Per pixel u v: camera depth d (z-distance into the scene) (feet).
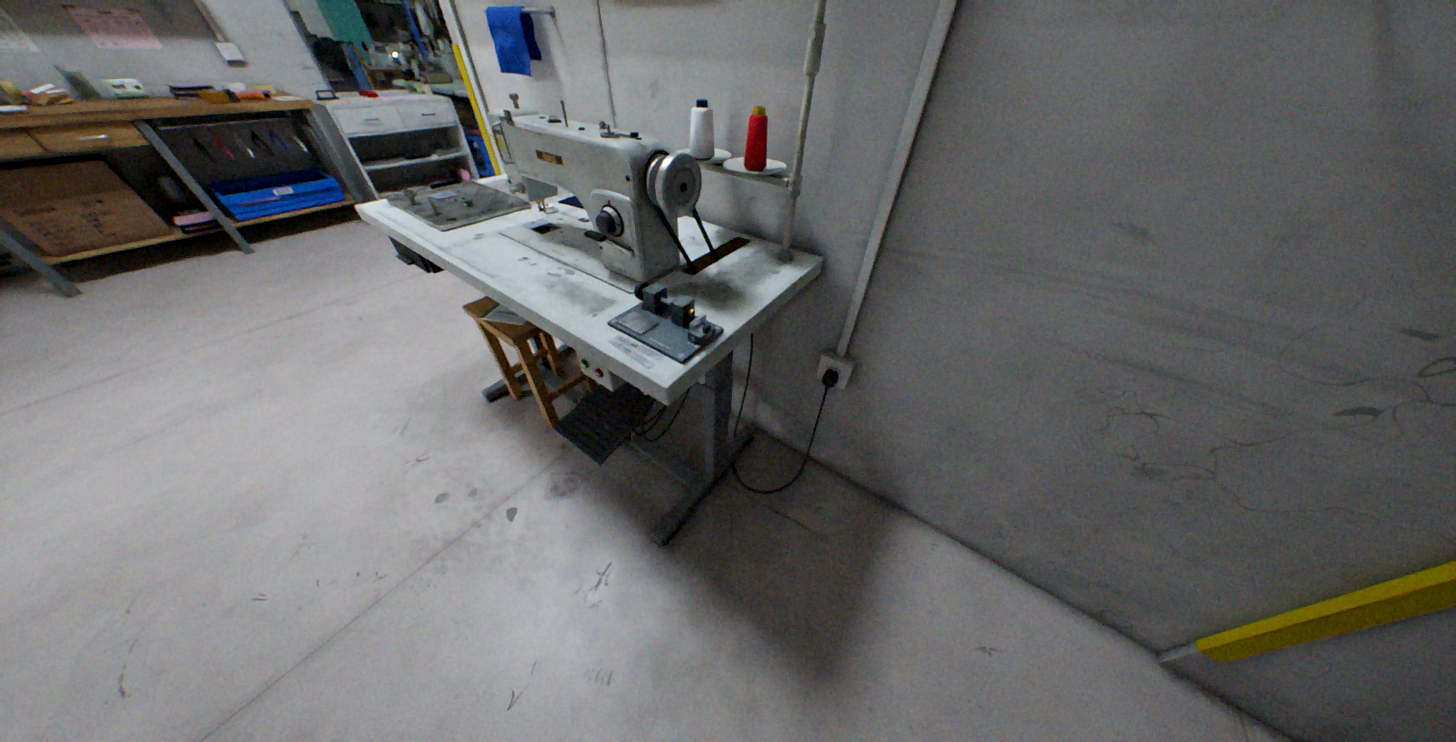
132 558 3.341
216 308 6.342
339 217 9.598
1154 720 2.716
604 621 3.082
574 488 3.988
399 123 9.475
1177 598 2.693
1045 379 2.467
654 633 3.029
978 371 2.700
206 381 5.032
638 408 4.348
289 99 7.607
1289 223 1.597
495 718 2.624
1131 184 1.805
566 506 3.832
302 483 3.941
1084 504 2.741
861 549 3.587
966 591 3.333
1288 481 2.020
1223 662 2.655
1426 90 1.294
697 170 2.082
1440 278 1.457
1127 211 1.859
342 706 2.649
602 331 2.066
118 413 4.577
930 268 2.534
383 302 6.632
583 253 2.797
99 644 2.873
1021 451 2.817
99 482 3.884
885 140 2.309
